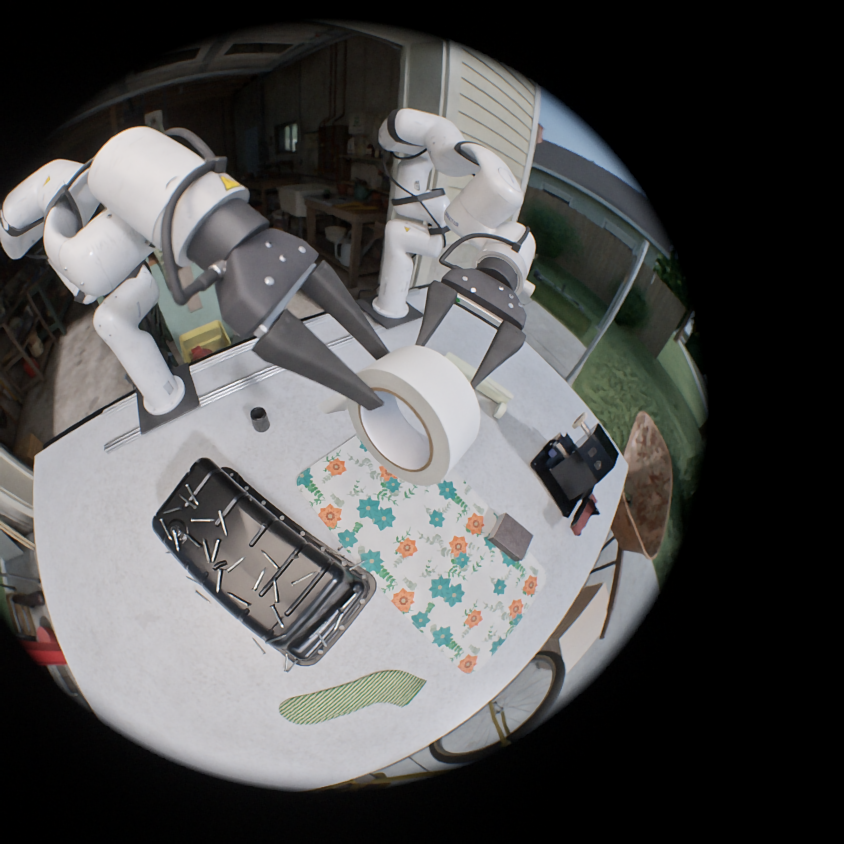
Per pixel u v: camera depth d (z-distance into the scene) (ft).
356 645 1.136
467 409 0.587
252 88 7.898
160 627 1.091
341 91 4.887
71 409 5.250
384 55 2.576
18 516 2.650
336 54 3.328
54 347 7.039
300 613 0.998
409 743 0.591
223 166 0.400
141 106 3.585
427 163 1.432
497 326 0.842
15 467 2.678
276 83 6.450
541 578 1.228
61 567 1.143
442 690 0.864
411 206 1.779
